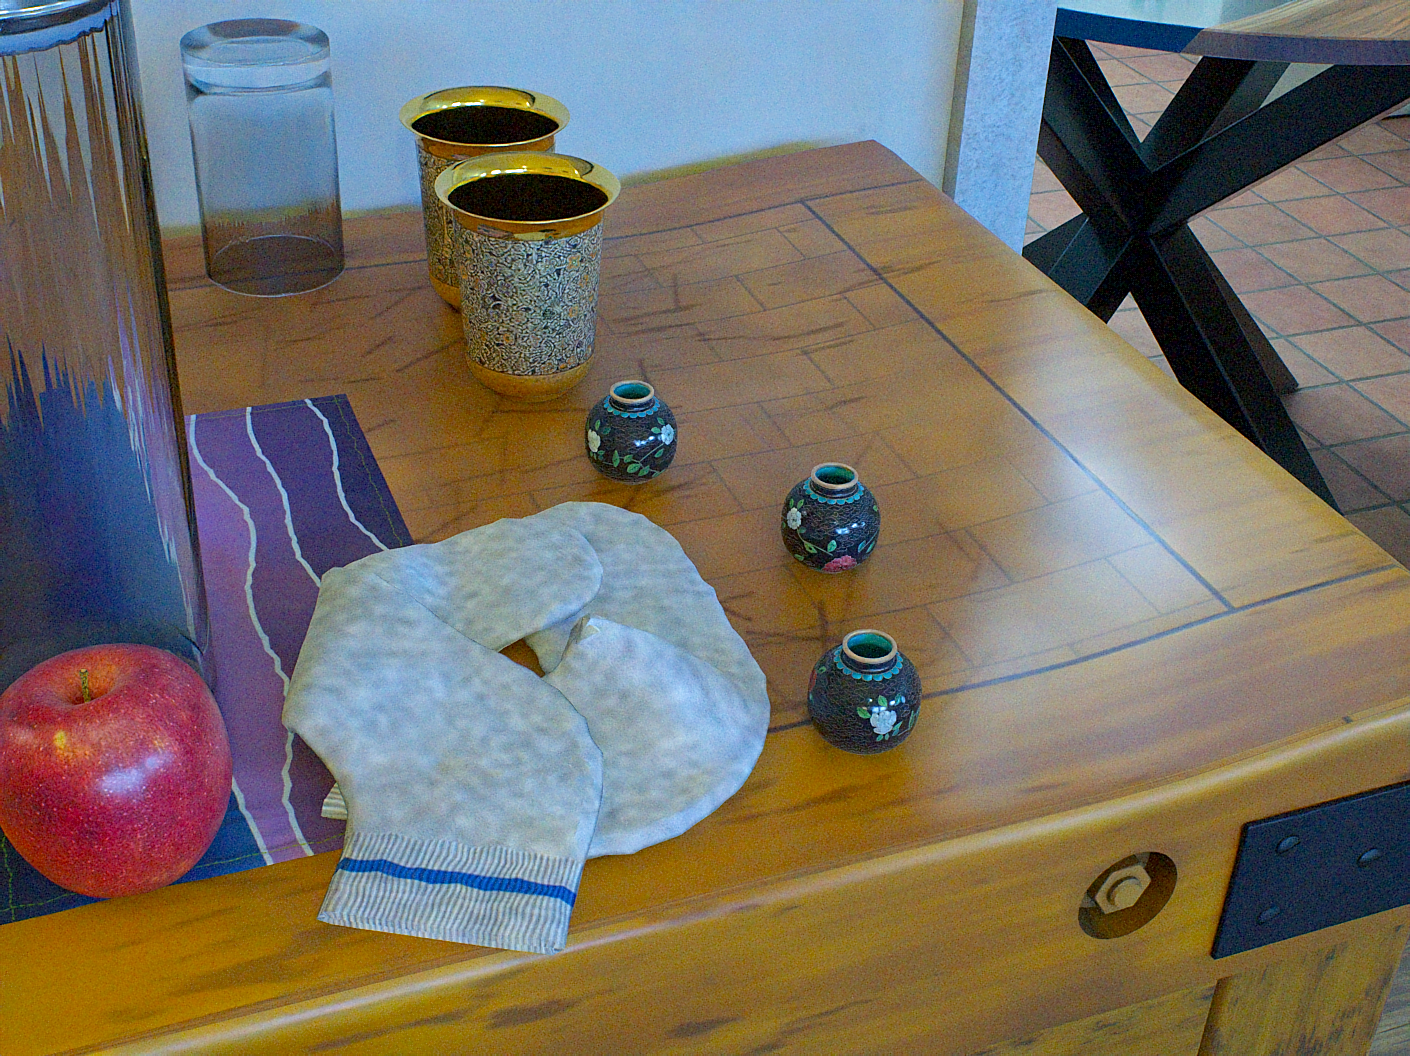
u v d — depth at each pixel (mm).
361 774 687
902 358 1007
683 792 699
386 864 657
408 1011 628
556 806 678
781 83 1242
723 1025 695
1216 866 760
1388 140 3595
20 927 634
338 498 872
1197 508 877
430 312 1040
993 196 1338
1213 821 743
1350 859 787
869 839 691
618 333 1029
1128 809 719
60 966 620
